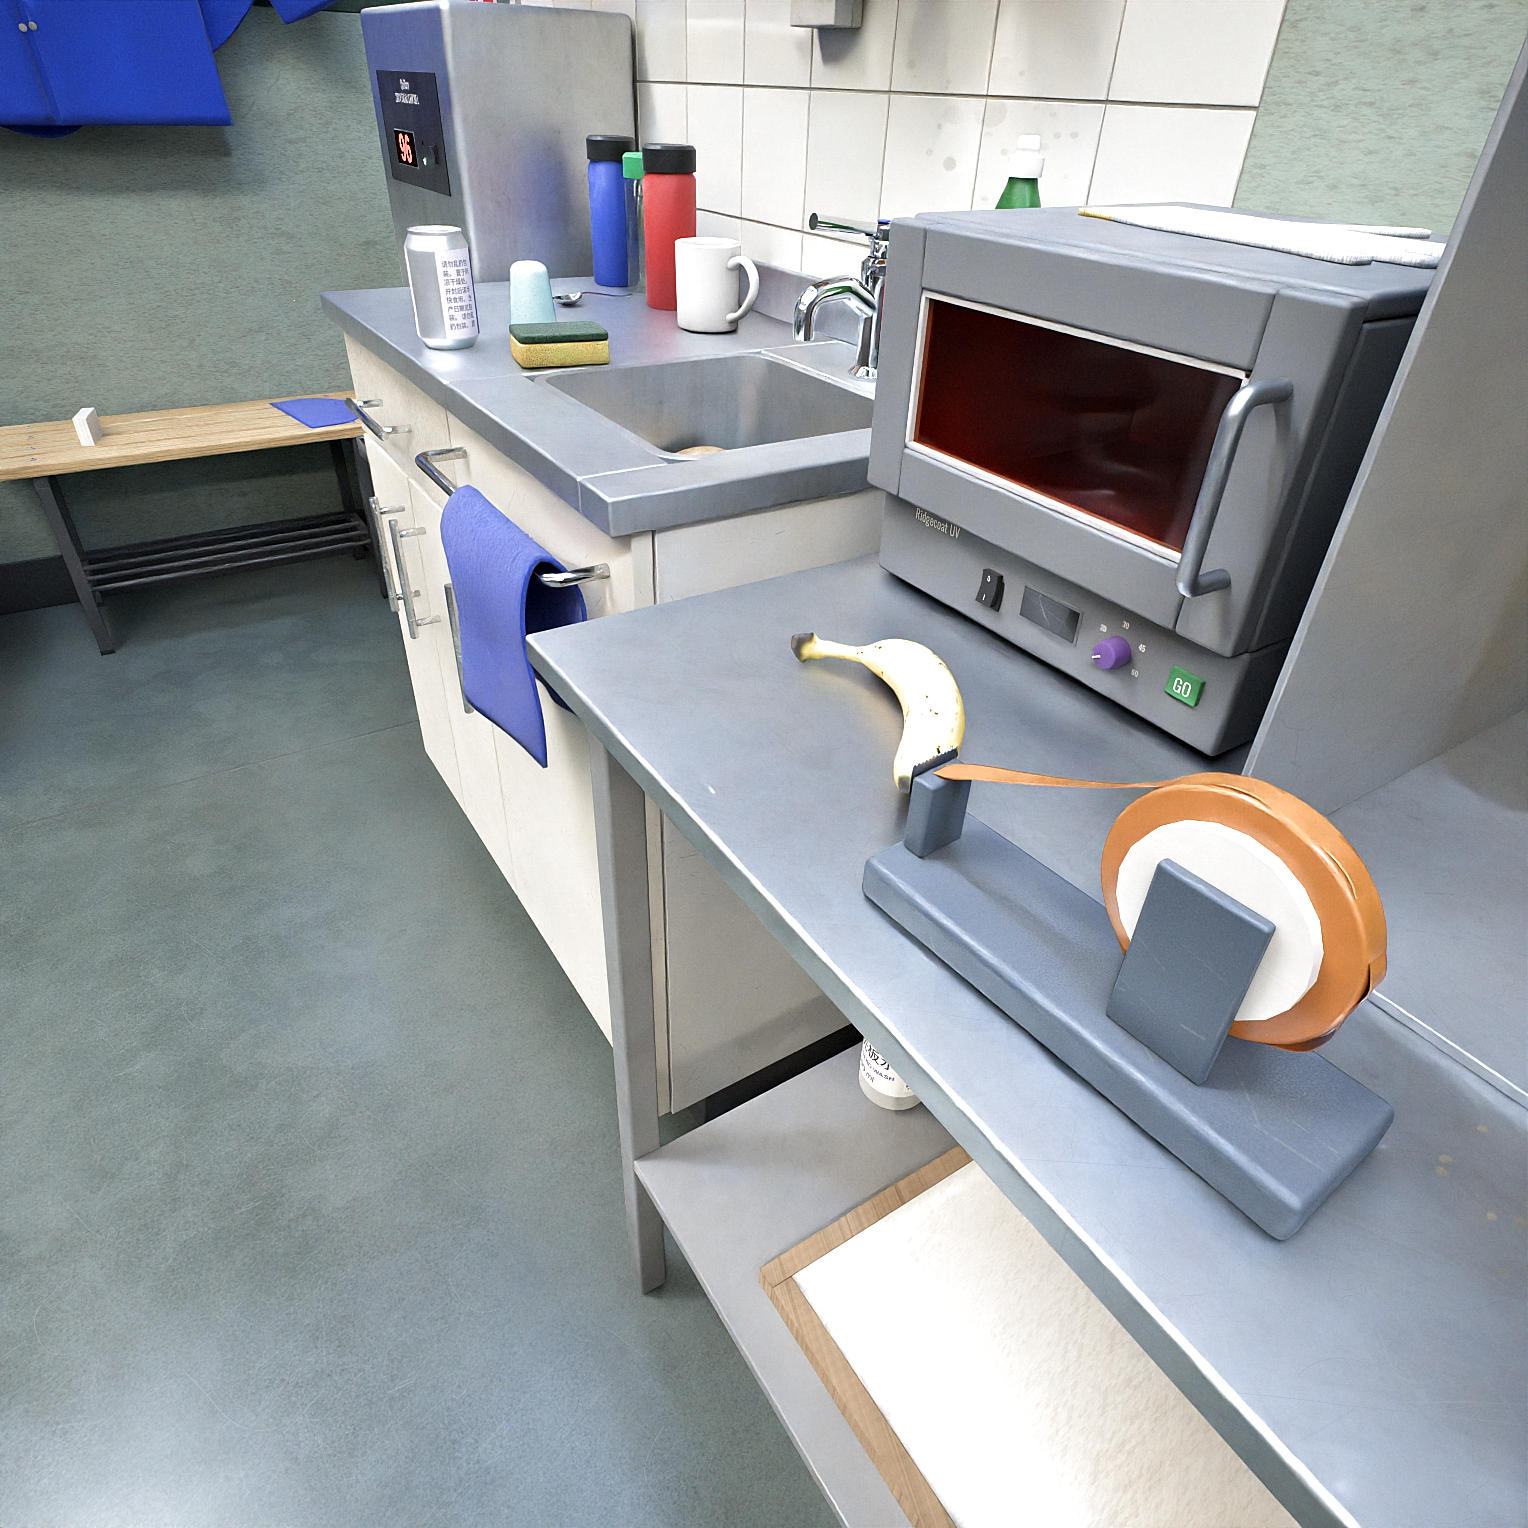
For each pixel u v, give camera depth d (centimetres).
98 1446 94.2
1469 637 48.1
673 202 123.2
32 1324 103.0
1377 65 67.6
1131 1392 76.8
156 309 220.4
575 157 145.3
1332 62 69.9
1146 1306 29.8
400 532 126.9
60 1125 122.3
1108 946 39.2
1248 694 52.3
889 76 104.8
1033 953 38.8
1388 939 42.5
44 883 157.9
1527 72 27.9
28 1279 106.8
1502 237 31.5
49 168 199.5
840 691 59.4
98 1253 109.4
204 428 217.5
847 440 85.1
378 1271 108.9
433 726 162.9
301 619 236.5
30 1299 105.1
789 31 115.7
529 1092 128.8
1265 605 48.7
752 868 45.7
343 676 215.1
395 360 109.3
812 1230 88.1
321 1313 105.0
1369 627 41.1
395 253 240.5
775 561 82.8
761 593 70.5
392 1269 109.2
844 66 109.8
